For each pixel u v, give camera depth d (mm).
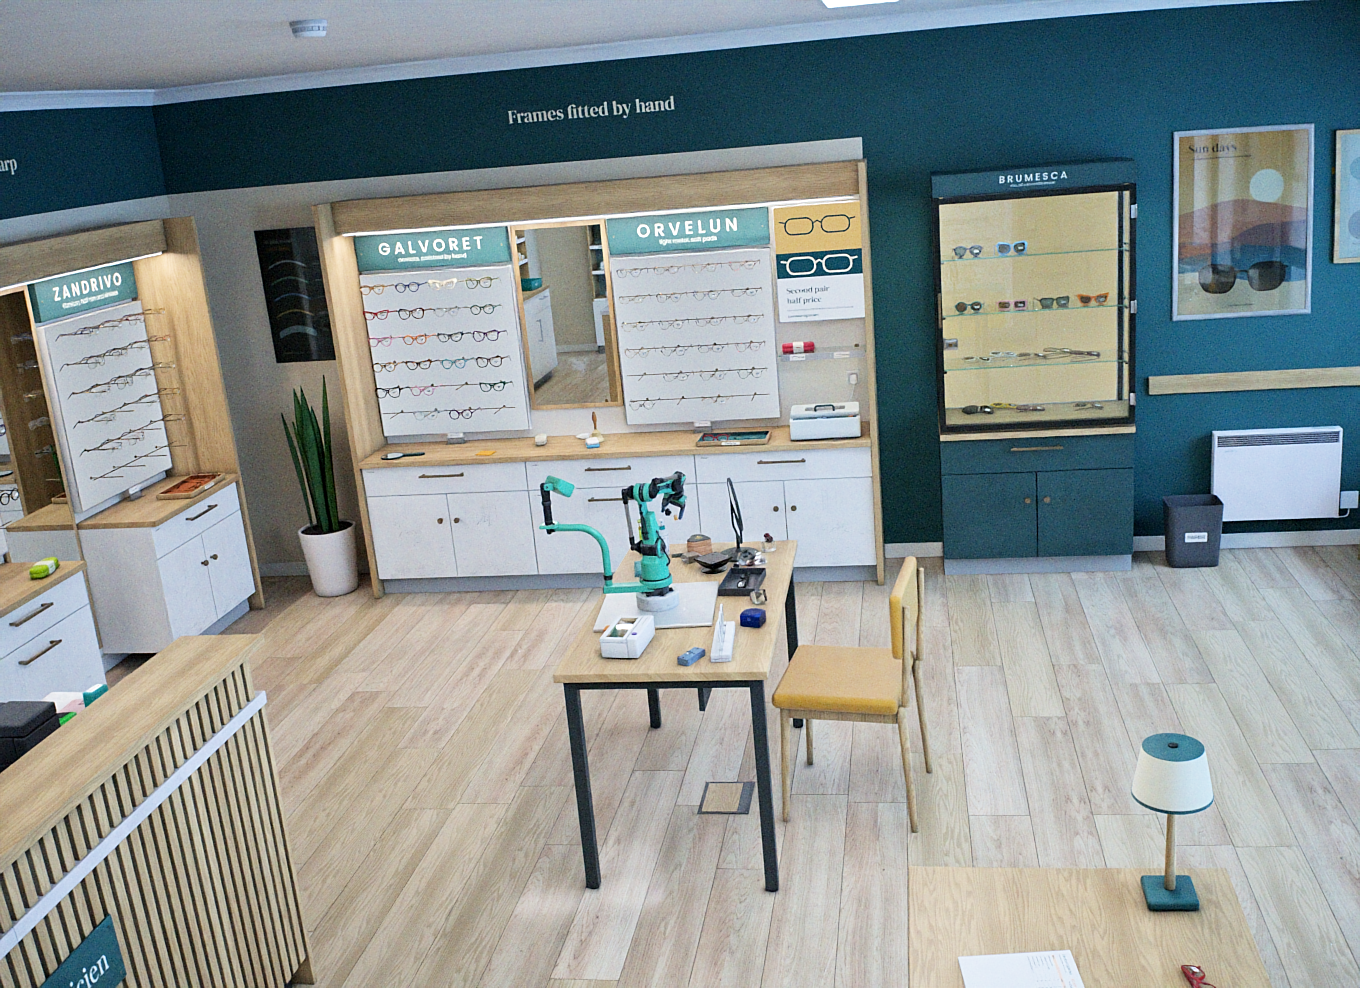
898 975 3597
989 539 6418
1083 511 6308
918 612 4472
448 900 4141
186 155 6874
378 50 5498
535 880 4208
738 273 6532
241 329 7096
